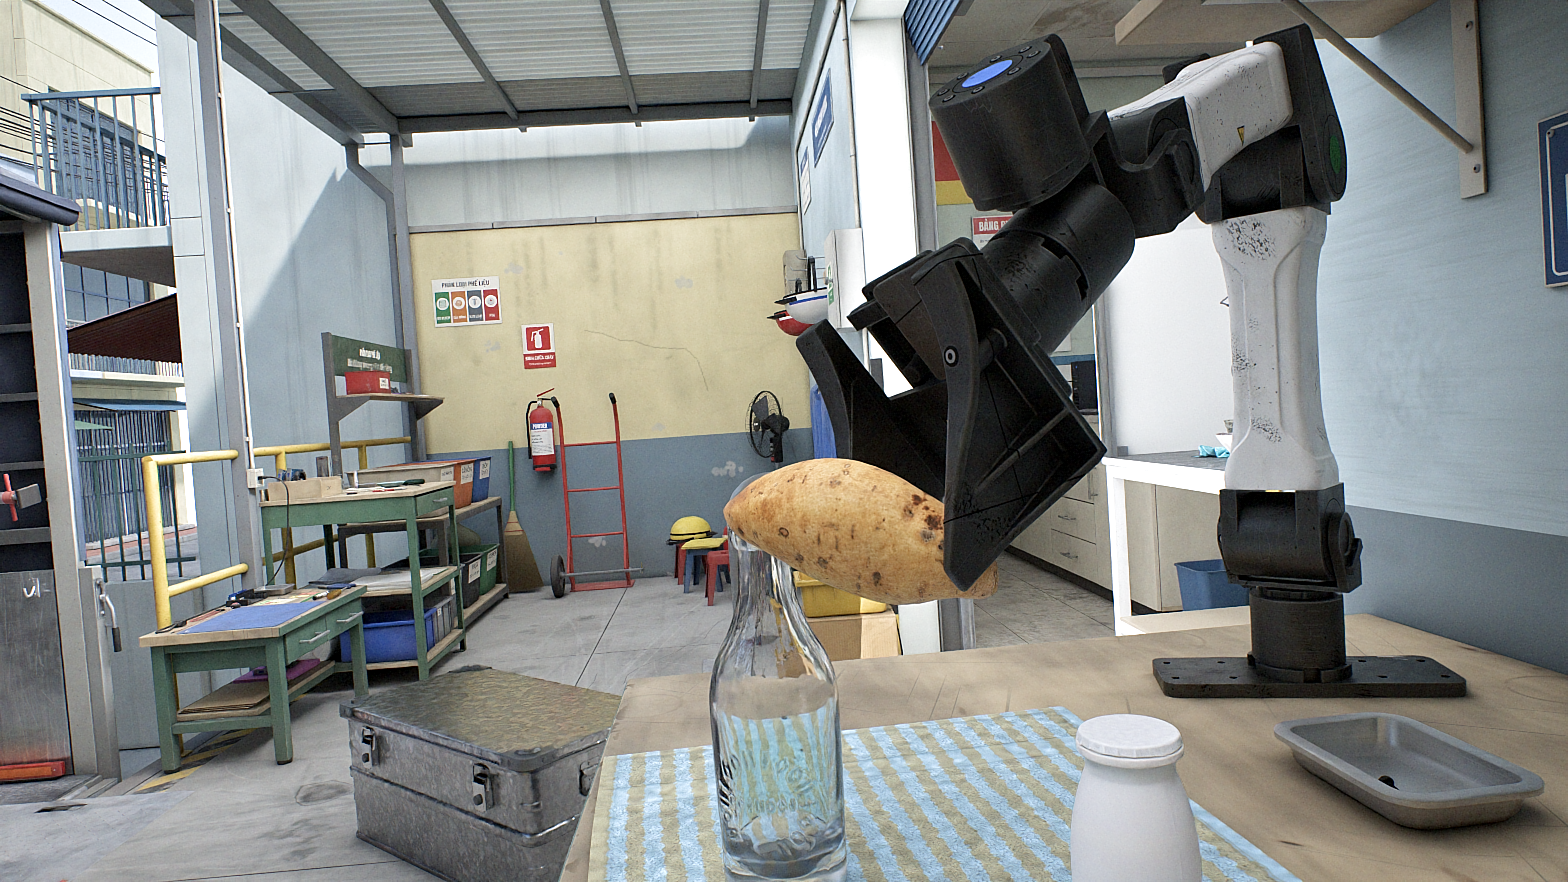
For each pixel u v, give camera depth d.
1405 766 0.526
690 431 6.059
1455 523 0.769
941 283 0.346
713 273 6.042
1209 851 0.445
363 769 2.359
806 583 2.862
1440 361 0.773
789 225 6.069
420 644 3.802
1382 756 0.542
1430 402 0.788
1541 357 0.676
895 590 0.360
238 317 3.660
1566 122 0.638
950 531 0.347
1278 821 0.479
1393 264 0.820
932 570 0.354
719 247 6.040
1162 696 0.685
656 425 6.042
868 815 0.512
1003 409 0.364
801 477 0.374
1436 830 0.456
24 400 2.971
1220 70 0.562
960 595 0.361
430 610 4.034
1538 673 0.673
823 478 0.368
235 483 3.655
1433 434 0.787
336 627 3.405
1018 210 0.450
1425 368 0.791
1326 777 0.512
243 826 2.512
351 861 2.265
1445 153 0.752
